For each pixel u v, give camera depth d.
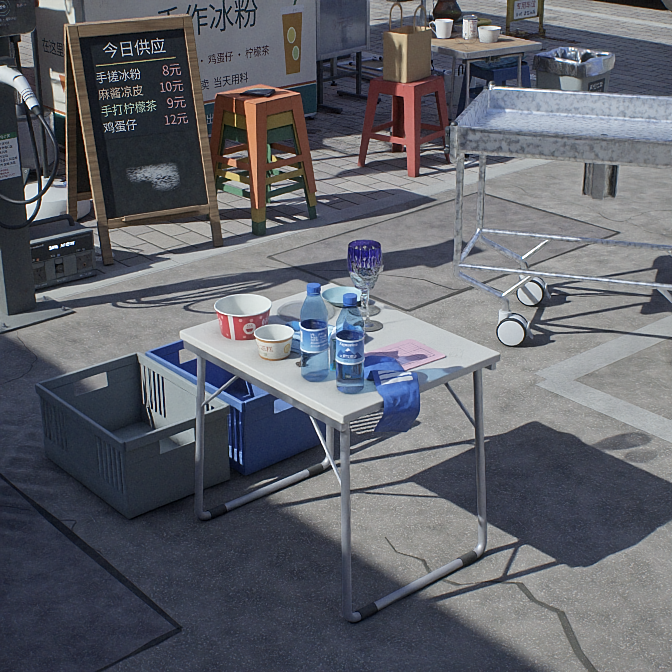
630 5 11.040
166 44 5.248
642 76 8.457
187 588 3.153
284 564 3.247
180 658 2.904
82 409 3.790
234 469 3.692
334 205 5.956
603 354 4.412
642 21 10.324
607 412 4.011
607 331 4.595
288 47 7.149
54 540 3.352
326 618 3.039
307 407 2.873
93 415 3.822
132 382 3.878
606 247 5.411
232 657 2.906
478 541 3.275
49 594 3.131
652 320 4.686
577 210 5.871
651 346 4.473
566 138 4.064
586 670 2.859
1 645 2.949
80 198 5.579
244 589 3.148
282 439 3.702
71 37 5.071
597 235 5.548
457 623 3.019
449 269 5.175
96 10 6.300
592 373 4.274
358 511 3.479
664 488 3.585
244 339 3.145
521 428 3.917
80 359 4.394
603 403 4.069
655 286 4.252
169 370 3.742
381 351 3.075
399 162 6.612
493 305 4.825
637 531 3.382
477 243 5.461
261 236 5.552
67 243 4.995
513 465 3.707
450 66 8.779
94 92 5.140
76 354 4.432
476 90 7.391
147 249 5.412
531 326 4.640
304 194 6.114
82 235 5.026
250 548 3.315
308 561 3.259
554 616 3.042
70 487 3.603
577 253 5.344
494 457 3.751
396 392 2.872
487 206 5.928
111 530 3.397
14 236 4.644
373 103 6.408
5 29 4.283
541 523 3.420
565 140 4.067
